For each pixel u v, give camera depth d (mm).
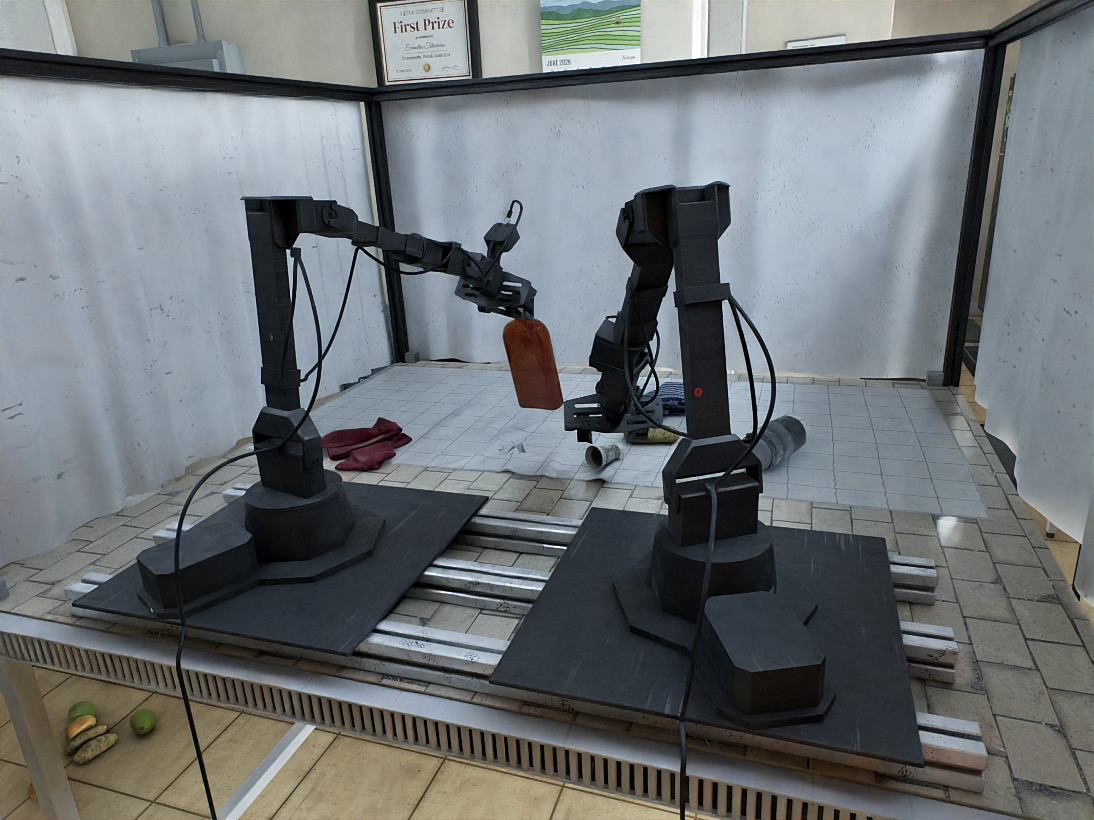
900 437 1370
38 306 1118
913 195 1570
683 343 776
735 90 1620
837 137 1591
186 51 2413
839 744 635
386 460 1396
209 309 1446
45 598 1010
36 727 1091
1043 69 1231
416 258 1104
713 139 1657
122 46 2586
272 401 952
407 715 769
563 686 719
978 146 1466
